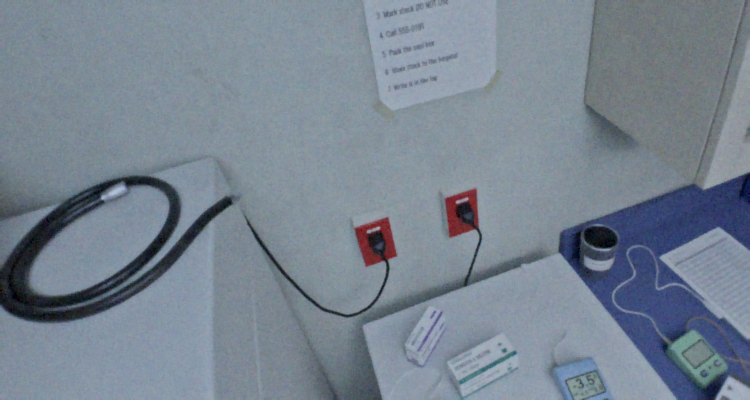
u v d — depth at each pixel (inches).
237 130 28.70
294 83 28.16
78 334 17.86
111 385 15.95
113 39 23.38
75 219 23.55
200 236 21.56
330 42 27.44
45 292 19.87
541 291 40.57
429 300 41.21
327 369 46.42
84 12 22.17
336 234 36.38
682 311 41.76
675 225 49.70
